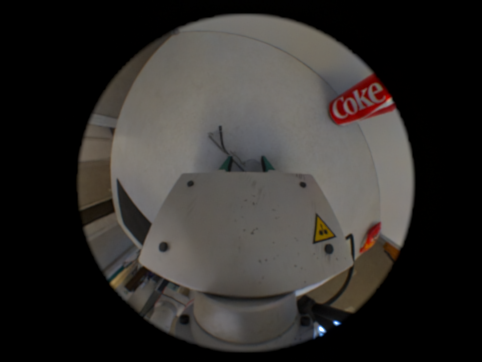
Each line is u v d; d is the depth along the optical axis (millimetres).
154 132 129
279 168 142
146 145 136
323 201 52
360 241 202
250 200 55
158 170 150
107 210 1017
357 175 134
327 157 132
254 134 130
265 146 134
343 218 165
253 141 133
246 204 53
